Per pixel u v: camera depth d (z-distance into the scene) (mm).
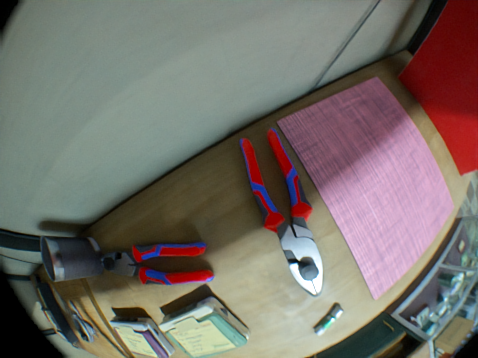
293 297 170
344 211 203
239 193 224
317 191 218
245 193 223
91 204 176
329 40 178
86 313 122
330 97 264
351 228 194
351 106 256
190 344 117
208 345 119
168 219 215
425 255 159
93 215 201
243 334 137
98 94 86
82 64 60
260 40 135
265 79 190
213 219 213
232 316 158
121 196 216
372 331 527
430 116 238
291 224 196
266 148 243
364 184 213
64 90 60
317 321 151
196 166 240
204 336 125
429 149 219
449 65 144
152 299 168
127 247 199
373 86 270
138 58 88
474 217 543
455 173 197
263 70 175
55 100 58
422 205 189
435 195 190
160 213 218
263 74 180
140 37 77
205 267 190
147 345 104
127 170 179
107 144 127
